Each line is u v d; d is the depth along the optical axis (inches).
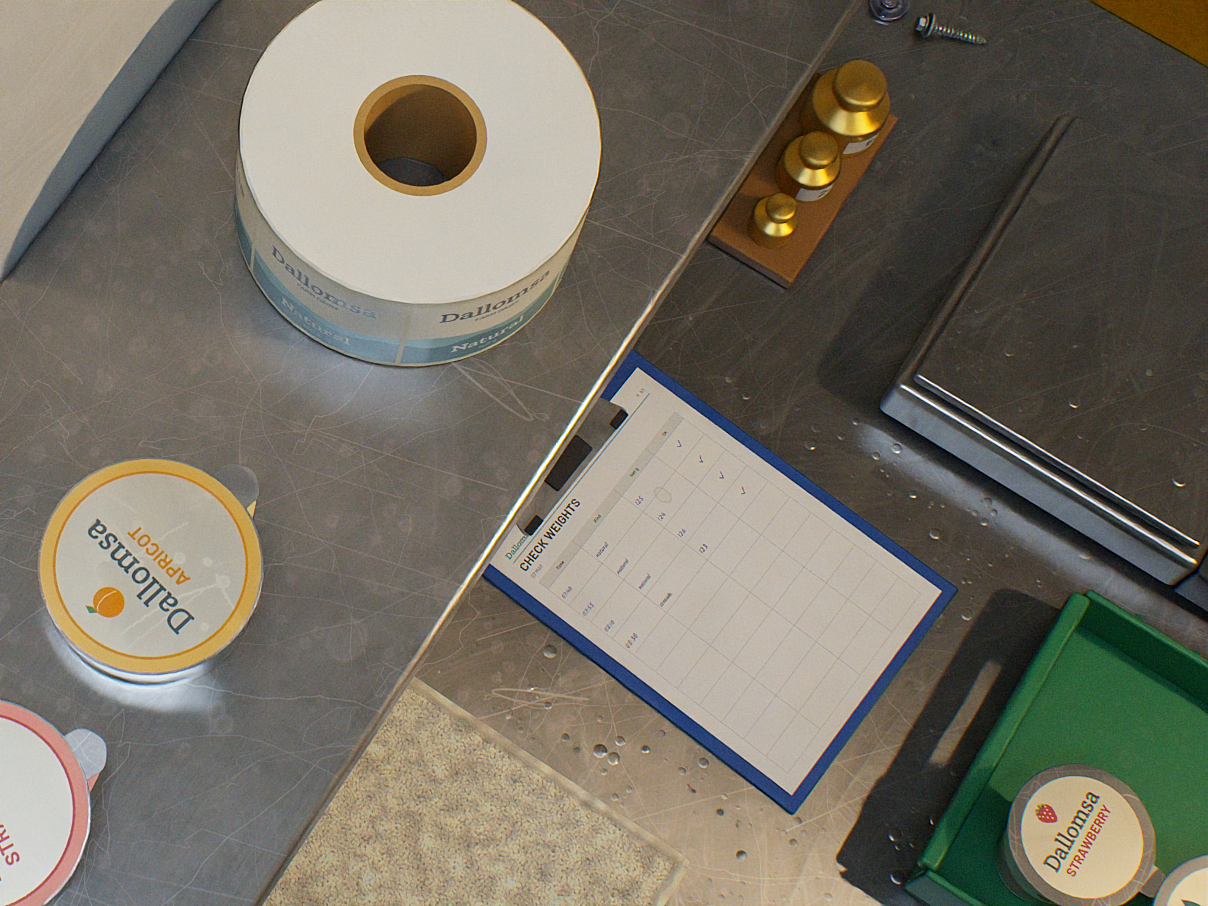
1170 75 65.59
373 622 36.98
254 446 37.91
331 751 36.31
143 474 36.49
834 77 62.49
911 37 65.91
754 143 39.75
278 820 35.96
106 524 36.23
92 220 39.18
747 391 62.43
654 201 39.38
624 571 60.64
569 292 38.83
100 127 39.07
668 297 63.29
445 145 38.70
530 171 36.79
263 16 40.45
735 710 59.47
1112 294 60.81
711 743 59.23
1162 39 102.90
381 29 37.58
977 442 60.18
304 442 37.94
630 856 58.24
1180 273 61.01
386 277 36.19
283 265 37.02
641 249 39.09
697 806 58.83
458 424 38.07
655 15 40.52
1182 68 65.67
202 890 35.60
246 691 36.61
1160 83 65.51
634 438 61.82
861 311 63.21
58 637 36.86
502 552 60.78
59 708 36.49
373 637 36.90
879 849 58.52
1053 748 59.18
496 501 37.65
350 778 58.82
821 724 59.38
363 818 58.50
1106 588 60.75
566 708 59.61
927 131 64.97
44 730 35.17
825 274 63.55
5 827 34.70
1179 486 59.12
